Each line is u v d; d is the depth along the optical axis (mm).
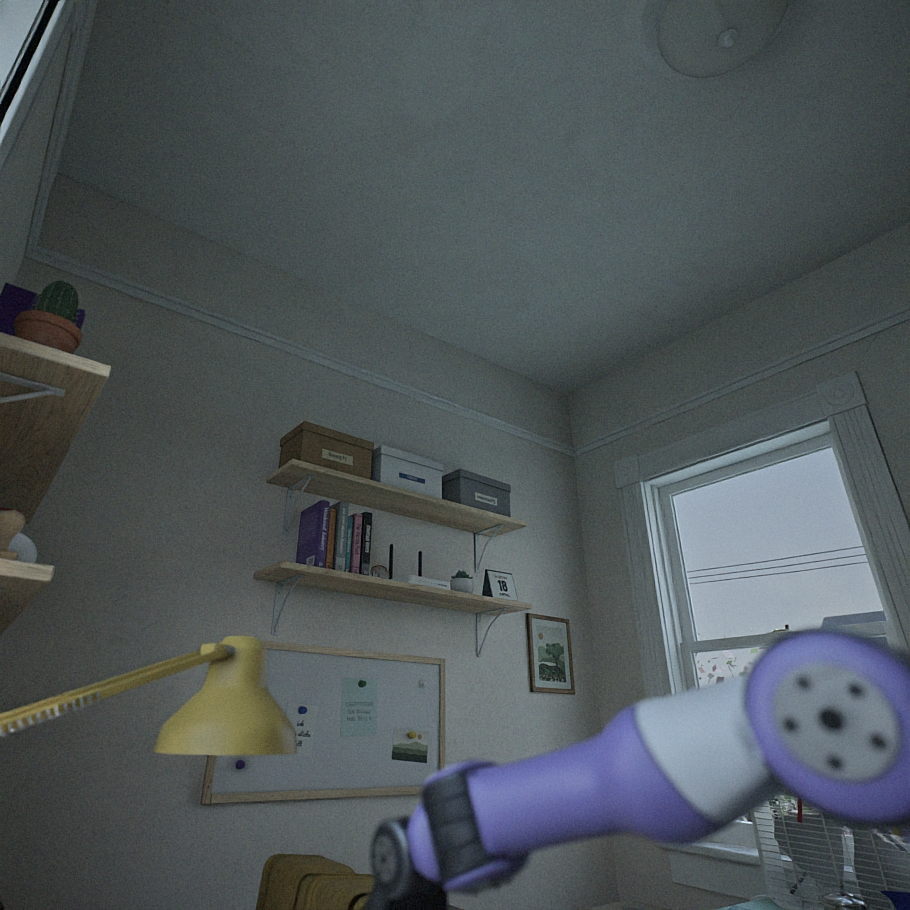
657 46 1583
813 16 1532
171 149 1909
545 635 2526
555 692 2441
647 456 2714
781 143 1854
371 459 2105
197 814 1588
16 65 812
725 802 237
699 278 2405
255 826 1657
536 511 2780
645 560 2578
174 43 1614
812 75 1665
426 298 2548
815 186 1996
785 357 2323
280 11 1537
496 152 1901
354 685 1958
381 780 1899
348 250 2301
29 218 1632
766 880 1777
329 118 1804
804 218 2119
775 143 1854
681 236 2205
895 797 197
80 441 1745
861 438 2038
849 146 1861
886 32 1567
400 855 338
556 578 2701
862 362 2119
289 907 1136
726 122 1793
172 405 1946
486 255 2313
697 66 1505
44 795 1425
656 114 1774
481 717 2211
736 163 1920
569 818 282
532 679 2397
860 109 1753
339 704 1907
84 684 1545
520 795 299
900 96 1719
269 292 2332
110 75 1697
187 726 612
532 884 2091
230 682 658
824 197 2036
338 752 1851
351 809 1823
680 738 250
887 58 1625
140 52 1637
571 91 1715
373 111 1781
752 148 1871
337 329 2467
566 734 2417
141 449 1839
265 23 1564
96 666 1574
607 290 2481
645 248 2263
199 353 2067
